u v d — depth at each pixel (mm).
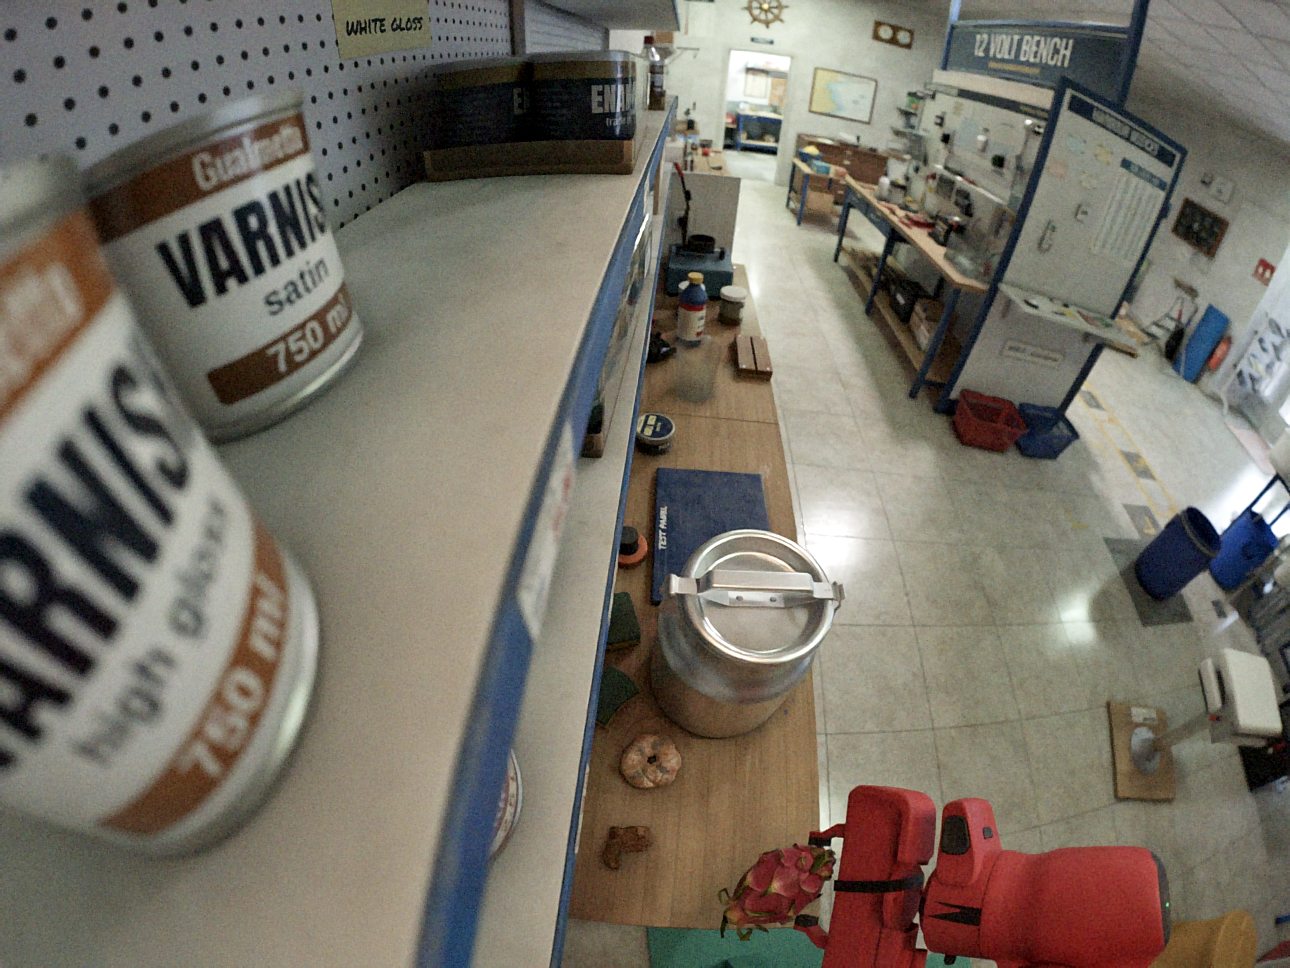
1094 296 1969
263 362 150
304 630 102
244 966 51
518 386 180
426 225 324
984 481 2372
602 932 1080
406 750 92
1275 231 2011
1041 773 1298
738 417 1261
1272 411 2896
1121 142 1325
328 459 153
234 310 132
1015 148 2076
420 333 209
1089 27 1211
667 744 689
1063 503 2263
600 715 721
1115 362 3655
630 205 350
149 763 51
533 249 278
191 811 61
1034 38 1675
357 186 385
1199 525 1603
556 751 338
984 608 1830
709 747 710
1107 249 1749
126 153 76
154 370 64
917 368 2810
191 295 118
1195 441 2821
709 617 582
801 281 4006
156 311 115
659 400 1301
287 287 145
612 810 640
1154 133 1203
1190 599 1731
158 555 56
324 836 76
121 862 57
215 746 65
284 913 62
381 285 250
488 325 212
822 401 2795
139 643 51
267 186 121
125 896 51
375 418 168
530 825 297
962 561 2008
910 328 3138
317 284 160
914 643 1740
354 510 138
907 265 3967
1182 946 509
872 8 4372
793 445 2521
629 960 1018
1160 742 1141
